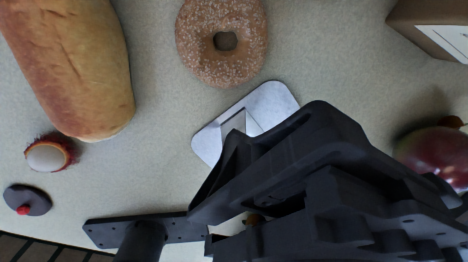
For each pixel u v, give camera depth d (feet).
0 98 0.665
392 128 0.786
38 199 0.878
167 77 0.652
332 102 0.719
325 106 0.168
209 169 0.859
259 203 0.231
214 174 0.445
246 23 0.513
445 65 0.662
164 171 0.856
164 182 0.889
